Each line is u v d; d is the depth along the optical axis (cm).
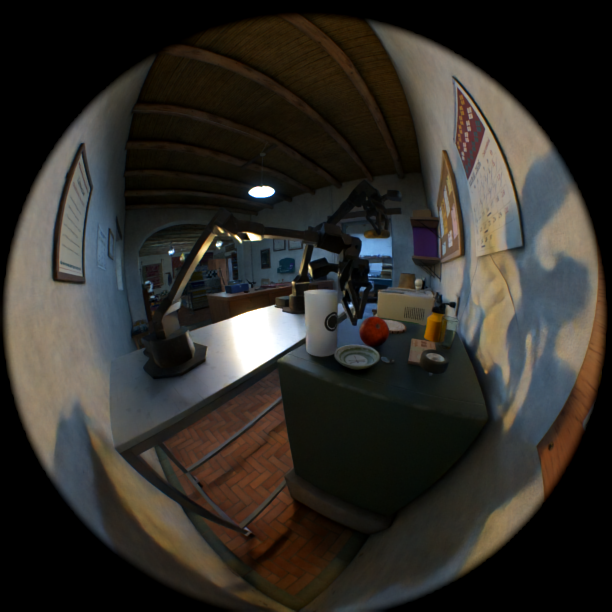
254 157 157.0
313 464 42.3
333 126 114.3
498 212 14.8
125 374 28.8
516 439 5.8
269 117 96.0
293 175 240.6
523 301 11.7
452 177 37.3
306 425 38.0
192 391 28.5
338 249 42.3
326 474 39.9
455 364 28.4
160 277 697.1
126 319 173.4
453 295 67.4
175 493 16.5
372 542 23.3
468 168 21.0
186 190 209.1
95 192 29.0
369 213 49.1
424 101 21.9
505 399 12.3
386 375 29.6
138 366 33.9
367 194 49.3
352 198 55.6
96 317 53.0
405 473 22.9
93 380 31.9
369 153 161.2
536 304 8.2
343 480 35.8
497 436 10.3
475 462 12.2
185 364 36.8
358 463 30.5
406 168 177.9
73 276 23.5
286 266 397.8
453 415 16.7
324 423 33.8
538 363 6.6
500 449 7.9
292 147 158.5
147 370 31.6
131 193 130.5
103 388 39.4
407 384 25.9
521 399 8.2
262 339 55.7
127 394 22.3
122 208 134.0
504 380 14.4
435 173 73.2
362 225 566.1
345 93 61.0
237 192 280.6
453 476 16.1
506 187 8.9
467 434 14.9
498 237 17.4
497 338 20.2
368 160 180.6
